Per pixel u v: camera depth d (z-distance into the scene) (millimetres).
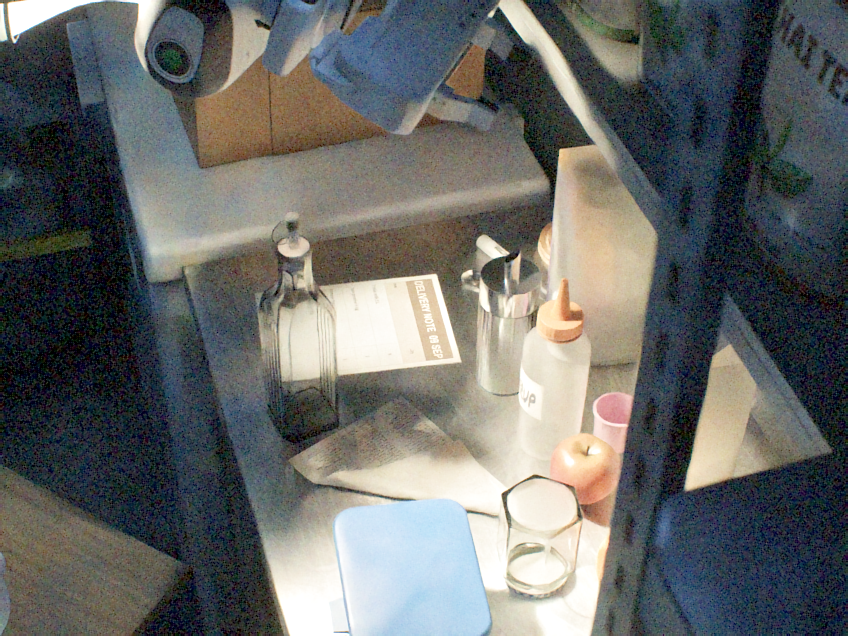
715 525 674
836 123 881
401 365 1569
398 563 1259
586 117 1149
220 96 1758
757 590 645
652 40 1105
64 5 1229
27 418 2672
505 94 2209
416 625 1210
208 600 2178
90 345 2825
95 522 1558
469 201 1805
